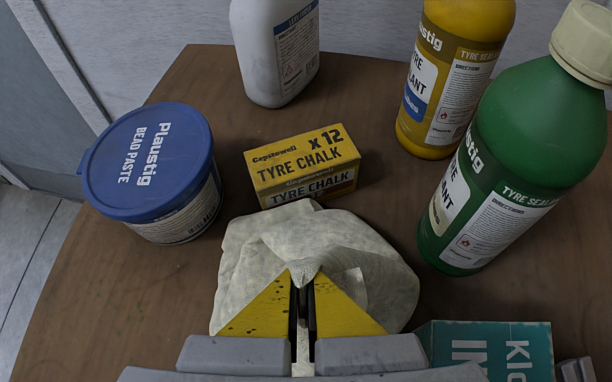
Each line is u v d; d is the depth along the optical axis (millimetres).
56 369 205
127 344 221
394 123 338
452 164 189
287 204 262
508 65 413
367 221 279
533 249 262
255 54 285
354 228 241
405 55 443
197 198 235
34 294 1039
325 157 252
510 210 155
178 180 215
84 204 288
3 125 832
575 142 114
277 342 71
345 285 126
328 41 449
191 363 63
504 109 129
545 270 252
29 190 1301
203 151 225
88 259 258
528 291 243
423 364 66
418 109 267
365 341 72
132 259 259
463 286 248
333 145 258
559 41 102
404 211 284
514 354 109
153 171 219
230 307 224
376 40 432
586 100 107
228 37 468
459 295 244
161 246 266
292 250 224
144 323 231
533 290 243
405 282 192
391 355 68
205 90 370
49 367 205
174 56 514
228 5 419
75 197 1255
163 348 222
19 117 772
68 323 226
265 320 84
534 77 120
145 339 224
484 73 220
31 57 551
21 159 1039
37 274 1085
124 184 213
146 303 240
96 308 235
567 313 230
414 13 384
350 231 237
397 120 317
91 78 587
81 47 514
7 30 484
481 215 171
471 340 113
